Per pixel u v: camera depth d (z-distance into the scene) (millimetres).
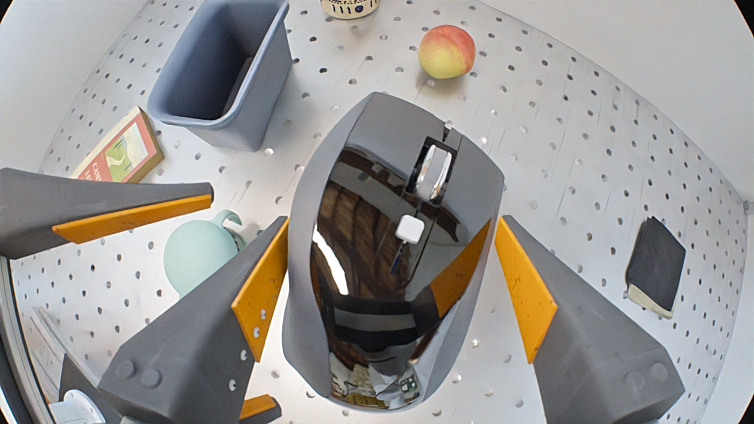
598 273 411
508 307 405
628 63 436
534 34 500
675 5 263
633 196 435
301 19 508
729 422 198
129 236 431
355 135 102
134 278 417
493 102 468
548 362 66
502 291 410
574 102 470
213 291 73
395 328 94
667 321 389
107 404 329
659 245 404
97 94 495
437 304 97
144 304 409
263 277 88
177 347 55
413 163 103
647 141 456
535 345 73
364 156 100
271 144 457
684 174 443
